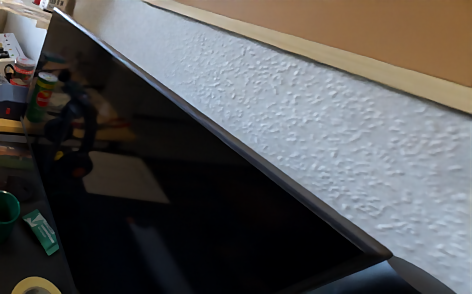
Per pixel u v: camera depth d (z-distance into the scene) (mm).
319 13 251
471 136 176
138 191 257
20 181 625
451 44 183
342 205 230
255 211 160
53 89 497
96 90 348
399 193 202
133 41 523
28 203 649
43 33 1076
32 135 594
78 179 373
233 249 170
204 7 370
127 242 265
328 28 244
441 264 183
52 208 451
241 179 169
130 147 274
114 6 599
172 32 430
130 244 261
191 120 208
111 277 284
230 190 175
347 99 233
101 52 345
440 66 186
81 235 351
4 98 798
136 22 520
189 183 204
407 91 196
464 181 177
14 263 515
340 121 236
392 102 209
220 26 339
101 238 308
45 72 549
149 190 243
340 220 128
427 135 193
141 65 494
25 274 502
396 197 203
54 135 472
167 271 216
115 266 279
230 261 171
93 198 332
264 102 295
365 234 123
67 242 388
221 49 348
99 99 339
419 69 194
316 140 250
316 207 135
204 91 366
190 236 199
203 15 365
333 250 127
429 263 187
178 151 217
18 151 811
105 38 623
